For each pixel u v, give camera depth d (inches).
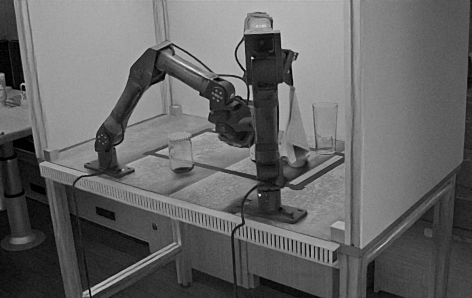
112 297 110.73
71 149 88.53
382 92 54.37
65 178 80.74
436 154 67.46
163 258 106.23
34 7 81.41
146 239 126.05
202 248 114.80
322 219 62.52
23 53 80.84
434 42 62.22
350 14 50.32
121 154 85.15
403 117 58.79
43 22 82.95
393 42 54.63
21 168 150.57
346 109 53.04
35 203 153.70
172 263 121.65
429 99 63.36
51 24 84.02
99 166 79.04
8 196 128.52
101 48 91.59
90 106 91.79
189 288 112.52
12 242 131.95
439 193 72.36
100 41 91.22
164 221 119.54
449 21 64.76
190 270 112.38
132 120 98.83
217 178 74.74
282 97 89.61
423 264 98.97
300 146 75.78
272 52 58.75
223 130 70.55
